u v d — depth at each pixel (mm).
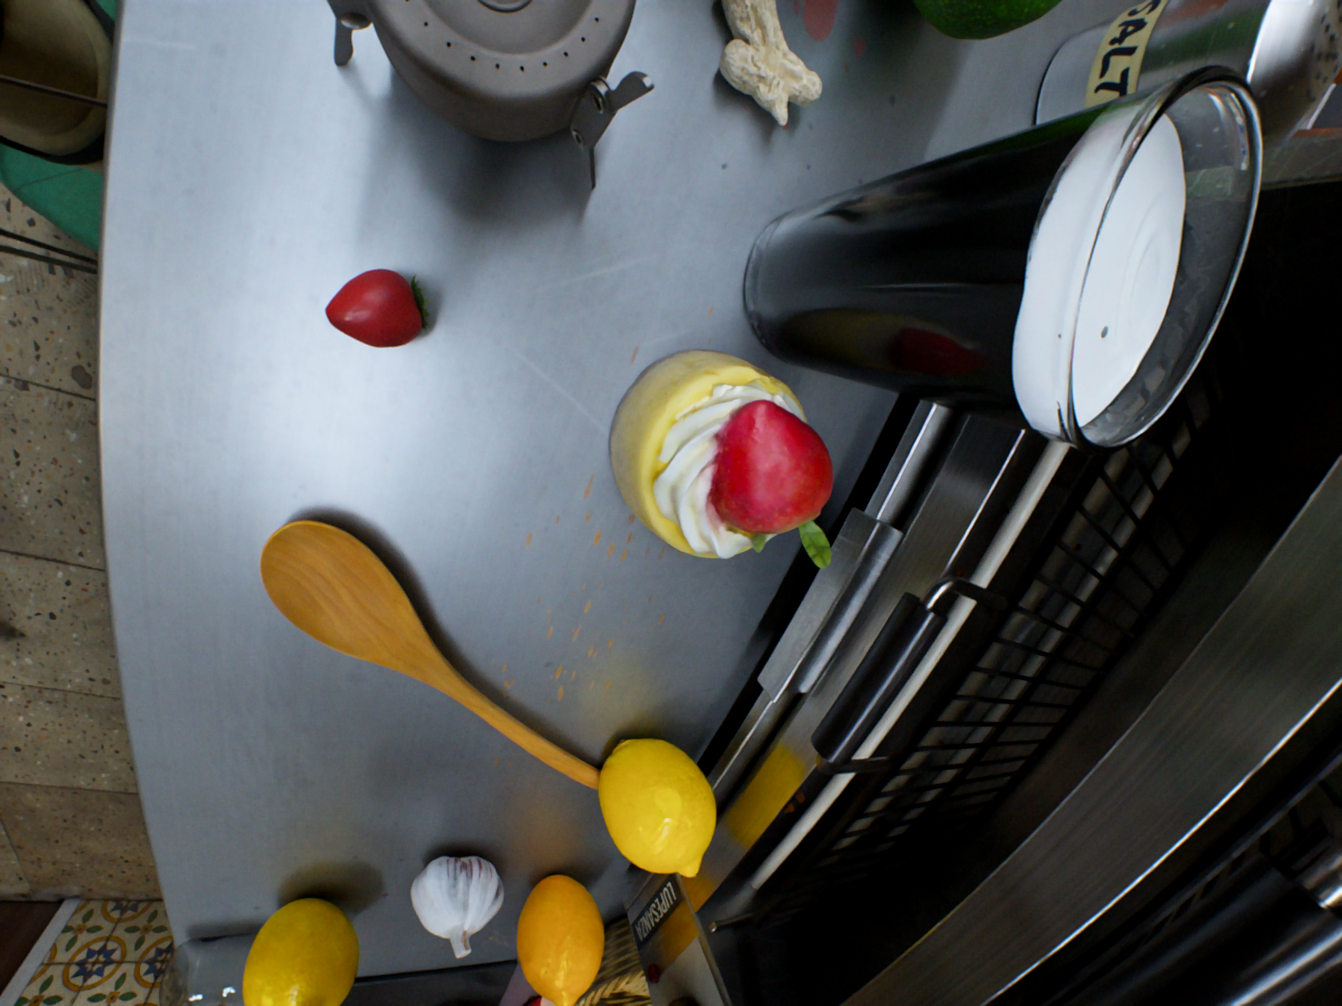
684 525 155
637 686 248
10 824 986
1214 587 230
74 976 1025
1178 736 98
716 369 147
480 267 139
